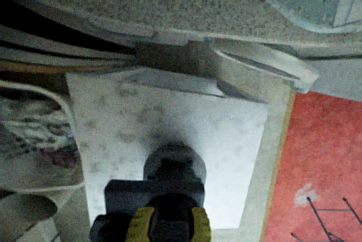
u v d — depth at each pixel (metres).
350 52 0.803
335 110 1.472
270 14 0.371
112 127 0.479
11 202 1.172
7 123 0.996
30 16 1.023
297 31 0.391
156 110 0.478
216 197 0.624
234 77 1.252
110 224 0.370
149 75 1.039
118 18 0.340
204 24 0.360
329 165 1.692
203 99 0.484
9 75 1.100
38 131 1.025
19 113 1.005
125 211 0.373
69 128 1.110
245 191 0.632
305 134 1.521
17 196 1.187
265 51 0.617
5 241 1.234
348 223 2.067
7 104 1.021
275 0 0.322
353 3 0.342
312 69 0.682
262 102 0.523
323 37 0.403
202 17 0.356
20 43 0.380
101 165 0.516
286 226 1.942
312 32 0.396
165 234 0.132
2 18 1.025
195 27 0.360
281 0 0.322
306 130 1.507
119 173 0.534
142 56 1.125
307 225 1.983
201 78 1.095
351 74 0.779
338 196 1.873
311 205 1.751
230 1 0.353
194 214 0.224
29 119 1.001
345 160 1.696
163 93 0.464
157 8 0.341
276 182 1.683
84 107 0.451
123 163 0.524
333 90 0.867
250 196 1.703
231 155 0.565
